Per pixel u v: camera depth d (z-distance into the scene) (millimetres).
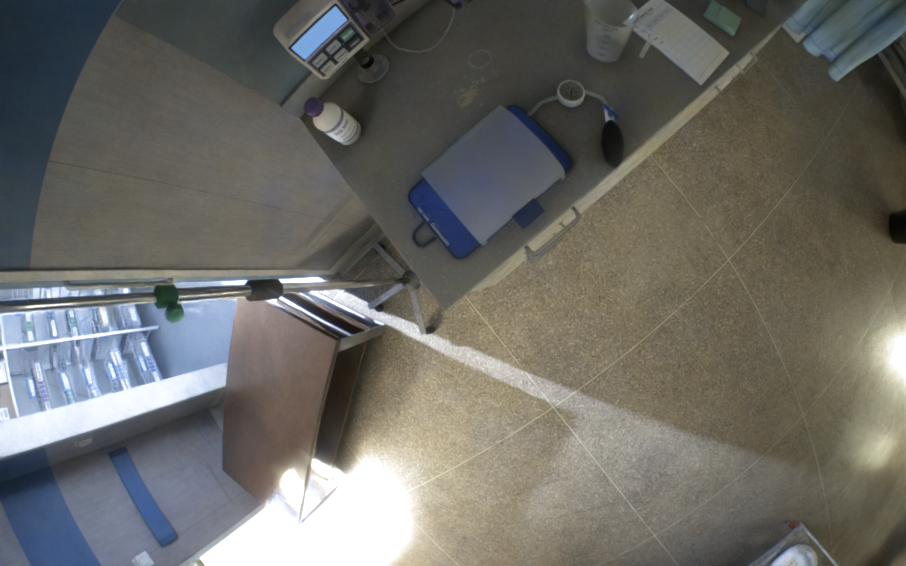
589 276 1371
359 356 1473
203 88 440
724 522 1159
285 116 656
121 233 512
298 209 1007
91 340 1744
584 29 513
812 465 996
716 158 1189
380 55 616
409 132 608
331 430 1533
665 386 1286
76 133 277
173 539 1029
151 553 866
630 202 1313
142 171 460
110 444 1080
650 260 1299
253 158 690
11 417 631
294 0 413
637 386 1321
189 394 1520
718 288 1214
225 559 2250
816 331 1040
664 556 1249
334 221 1243
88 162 335
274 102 598
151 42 287
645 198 1295
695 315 1247
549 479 1426
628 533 1315
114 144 363
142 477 1144
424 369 1568
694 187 1229
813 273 1046
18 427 461
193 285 2021
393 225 620
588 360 1378
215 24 349
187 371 2094
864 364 901
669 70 476
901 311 773
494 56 562
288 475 1289
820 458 979
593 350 1372
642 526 1296
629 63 496
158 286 372
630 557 1304
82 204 374
